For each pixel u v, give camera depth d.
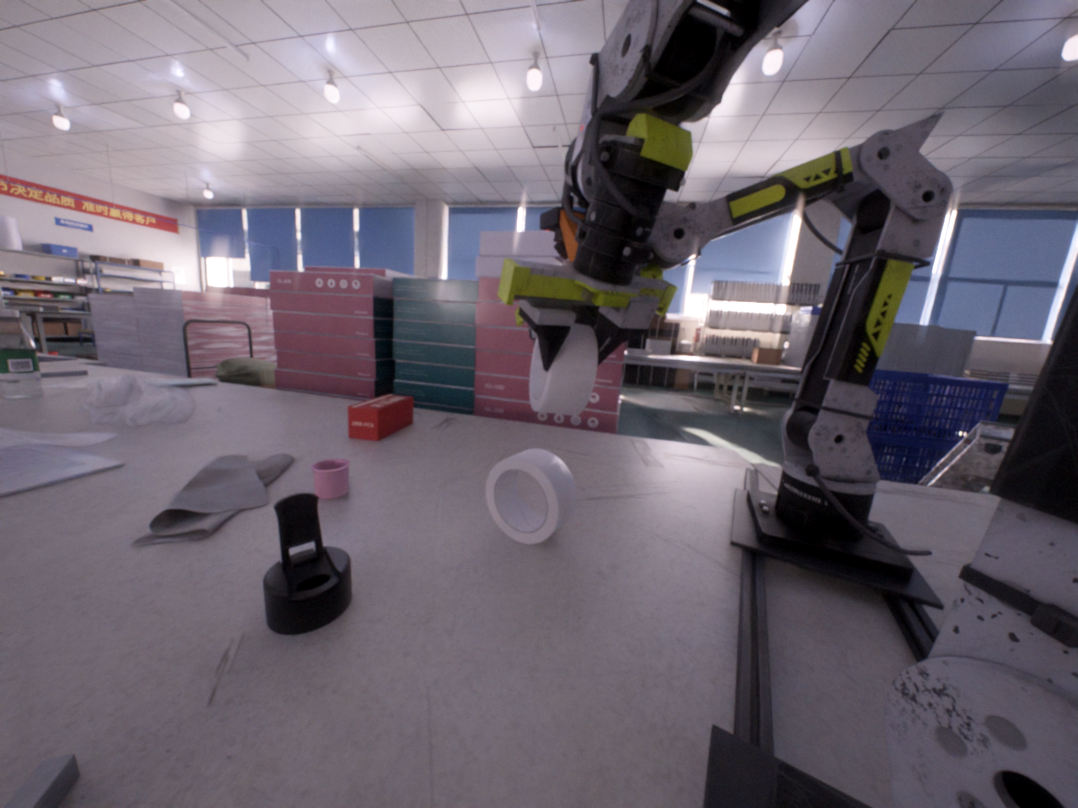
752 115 4.296
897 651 0.318
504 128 4.993
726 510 0.568
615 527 0.494
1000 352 6.465
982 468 1.052
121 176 7.949
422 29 3.379
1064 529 0.079
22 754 0.200
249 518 0.450
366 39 3.547
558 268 0.306
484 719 0.240
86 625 0.284
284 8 3.237
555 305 0.316
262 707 0.236
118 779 0.194
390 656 0.280
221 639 0.283
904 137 0.356
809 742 0.239
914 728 0.100
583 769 0.216
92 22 3.522
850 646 0.321
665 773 0.217
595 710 0.251
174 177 7.802
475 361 1.437
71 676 0.245
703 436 3.790
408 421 0.896
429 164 6.317
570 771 0.214
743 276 7.169
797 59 3.406
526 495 0.570
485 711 0.245
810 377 0.449
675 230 0.396
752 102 4.062
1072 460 0.077
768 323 6.616
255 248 9.706
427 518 0.482
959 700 0.091
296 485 0.546
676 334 7.198
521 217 8.094
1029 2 2.648
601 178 0.263
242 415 0.881
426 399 1.518
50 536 0.386
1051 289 6.114
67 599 0.307
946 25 2.907
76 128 5.795
